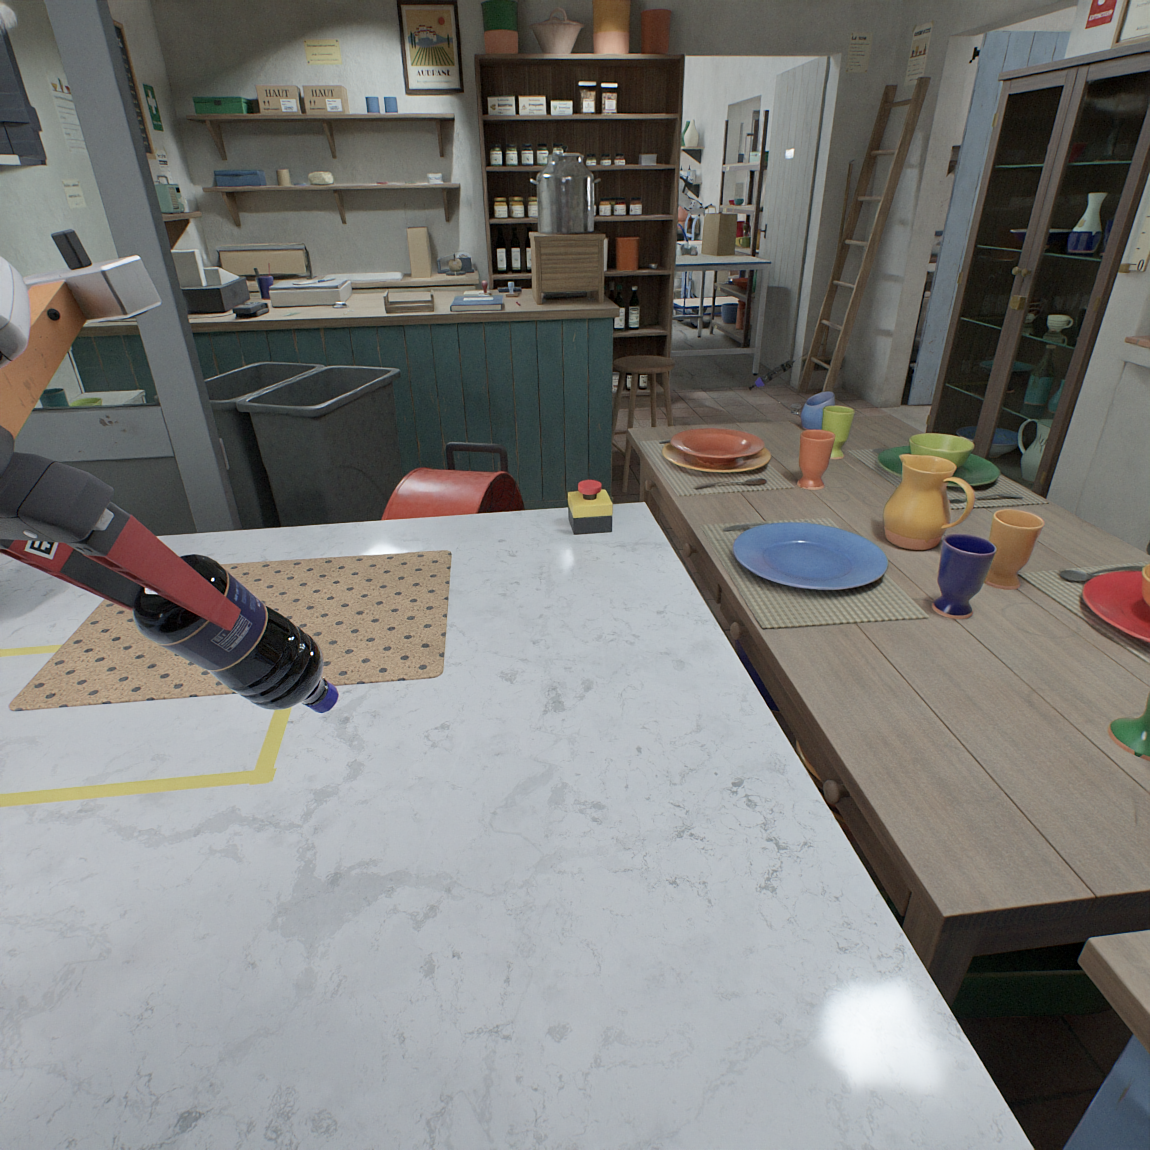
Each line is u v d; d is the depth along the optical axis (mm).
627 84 4487
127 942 588
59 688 885
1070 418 2952
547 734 803
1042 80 2932
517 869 645
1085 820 845
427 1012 535
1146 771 912
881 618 1229
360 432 2232
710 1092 485
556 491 3444
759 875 636
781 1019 526
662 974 558
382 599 1065
